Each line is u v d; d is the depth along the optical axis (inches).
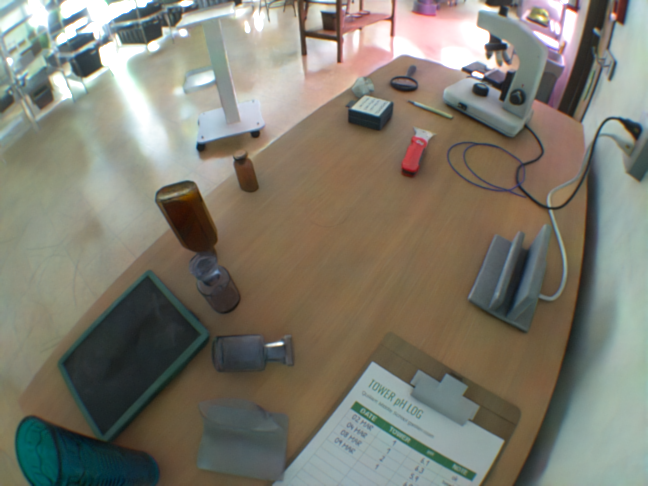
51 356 15.60
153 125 88.32
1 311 48.46
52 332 46.69
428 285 18.56
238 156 21.33
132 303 17.73
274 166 25.61
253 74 104.91
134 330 16.62
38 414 12.82
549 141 27.75
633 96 17.70
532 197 22.40
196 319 17.05
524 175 24.07
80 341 15.88
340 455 12.97
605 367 11.73
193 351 15.88
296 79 99.72
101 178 74.20
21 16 122.38
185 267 19.94
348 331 17.07
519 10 187.29
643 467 4.47
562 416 13.35
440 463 12.32
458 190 23.31
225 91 70.47
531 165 25.22
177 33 163.19
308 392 15.11
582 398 12.38
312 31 104.70
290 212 22.46
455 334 16.58
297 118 83.77
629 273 13.32
